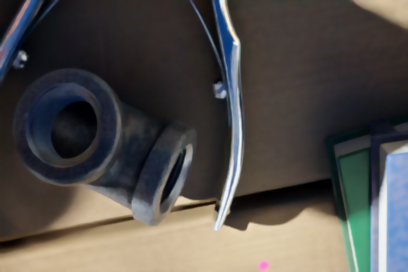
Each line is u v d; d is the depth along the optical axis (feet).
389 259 0.695
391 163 0.659
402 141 0.694
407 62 0.725
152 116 0.662
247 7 0.681
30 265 0.740
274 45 0.698
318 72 0.714
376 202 0.717
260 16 0.686
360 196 0.718
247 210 0.763
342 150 0.724
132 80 0.688
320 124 0.734
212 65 0.695
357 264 0.747
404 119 0.741
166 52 0.684
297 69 0.710
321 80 0.718
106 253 0.748
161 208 0.663
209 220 0.758
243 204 0.765
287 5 0.686
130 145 0.629
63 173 0.592
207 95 0.705
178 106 0.704
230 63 0.672
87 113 0.670
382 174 0.697
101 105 0.596
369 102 0.734
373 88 0.730
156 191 0.620
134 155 0.628
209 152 0.726
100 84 0.599
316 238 0.781
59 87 0.604
